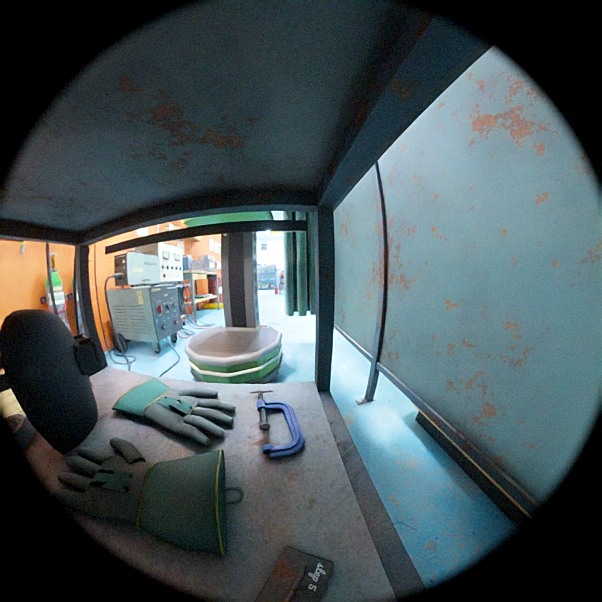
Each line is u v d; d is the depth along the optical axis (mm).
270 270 8444
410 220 399
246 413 295
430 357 346
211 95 71
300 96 89
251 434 238
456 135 155
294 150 184
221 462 155
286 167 228
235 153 176
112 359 718
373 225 614
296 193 315
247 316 1022
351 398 691
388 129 99
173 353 1071
